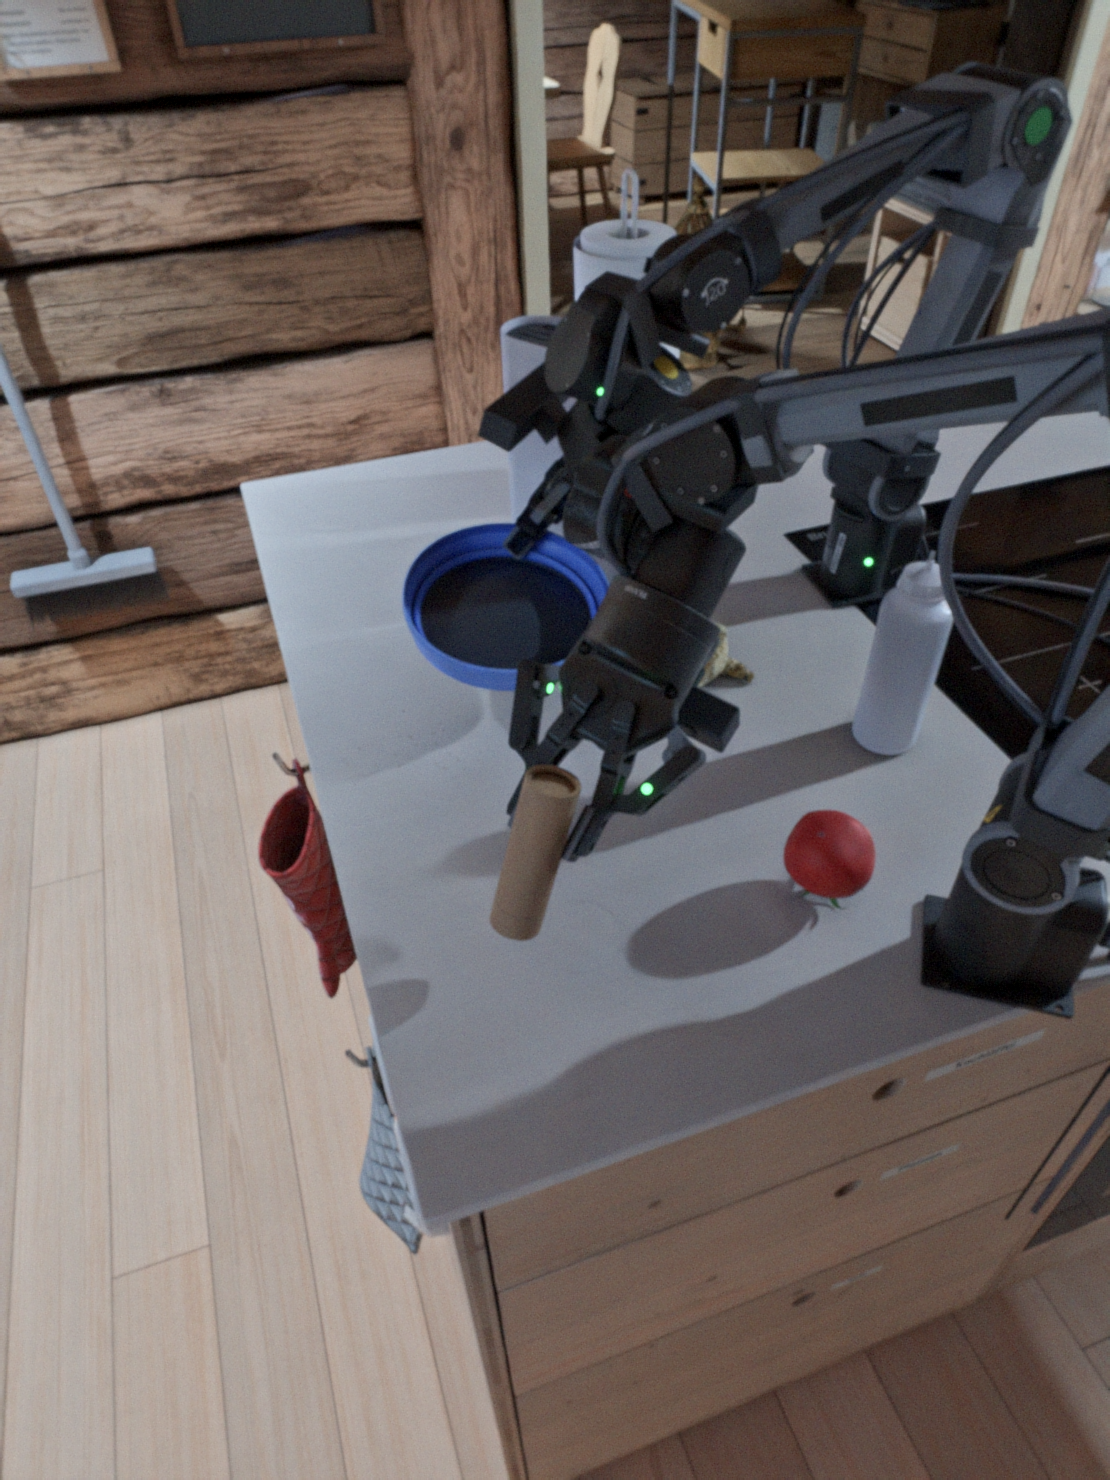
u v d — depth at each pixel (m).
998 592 1.000
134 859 1.979
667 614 0.590
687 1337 0.932
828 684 0.899
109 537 2.006
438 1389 1.295
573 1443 1.041
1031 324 2.429
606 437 0.789
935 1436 1.247
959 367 0.425
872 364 0.455
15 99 1.525
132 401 1.861
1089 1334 1.328
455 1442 1.252
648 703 0.613
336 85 1.711
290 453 2.025
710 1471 1.225
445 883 0.737
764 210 0.705
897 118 0.735
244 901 1.895
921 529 0.962
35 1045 1.677
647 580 0.605
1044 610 0.976
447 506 1.150
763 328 4.006
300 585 1.034
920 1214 0.931
